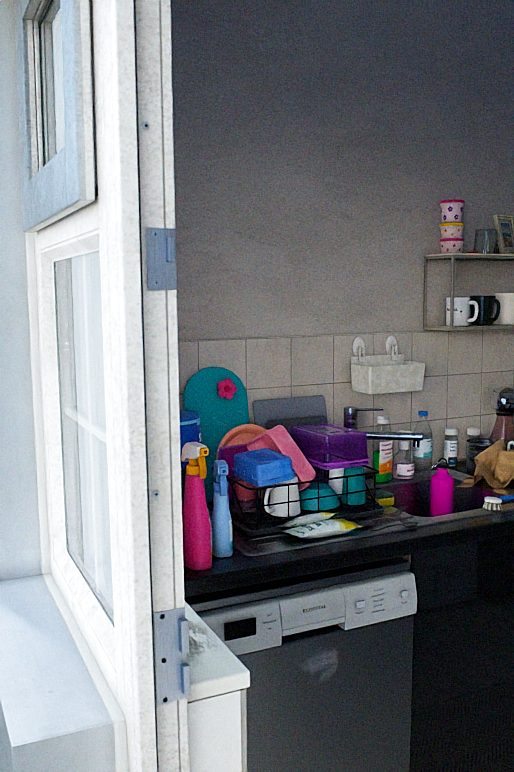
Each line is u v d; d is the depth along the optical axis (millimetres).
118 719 937
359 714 1838
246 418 2252
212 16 2114
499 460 2394
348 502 2061
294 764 1772
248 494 2110
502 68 2570
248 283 2255
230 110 2169
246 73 2177
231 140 2181
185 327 2186
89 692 1001
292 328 2335
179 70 2092
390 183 2428
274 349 2309
